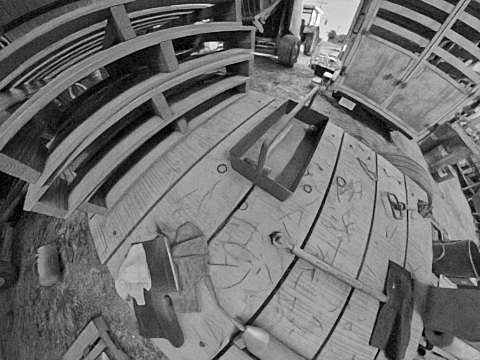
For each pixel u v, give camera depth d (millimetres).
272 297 241
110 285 744
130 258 265
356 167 416
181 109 378
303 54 5695
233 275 271
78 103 341
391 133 1805
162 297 197
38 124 153
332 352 144
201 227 331
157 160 443
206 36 481
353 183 378
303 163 421
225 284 259
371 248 267
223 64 368
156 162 444
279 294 239
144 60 282
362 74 1214
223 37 453
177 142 483
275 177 397
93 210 281
